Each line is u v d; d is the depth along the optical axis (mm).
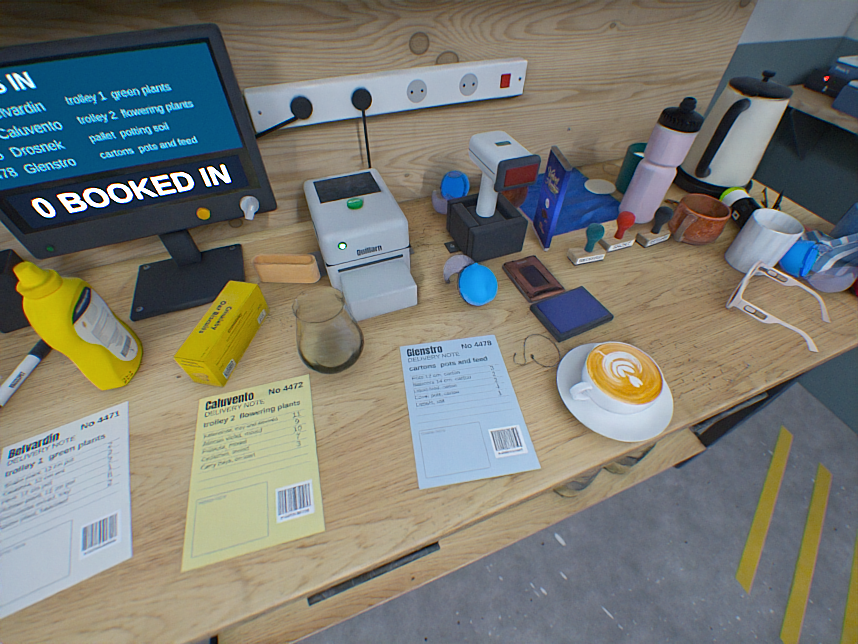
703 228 703
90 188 513
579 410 496
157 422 494
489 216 701
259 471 452
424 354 568
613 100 859
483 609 1079
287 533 408
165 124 496
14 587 369
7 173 466
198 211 586
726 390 531
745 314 628
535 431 490
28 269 410
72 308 443
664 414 490
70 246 556
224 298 559
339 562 392
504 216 714
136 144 499
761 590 1102
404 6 592
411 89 656
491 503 432
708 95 951
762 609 1071
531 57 723
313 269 649
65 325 436
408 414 505
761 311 584
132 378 538
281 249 733
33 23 455
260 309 598
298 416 500
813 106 1072
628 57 796
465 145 805
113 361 502
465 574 1136
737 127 769
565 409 511
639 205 767
